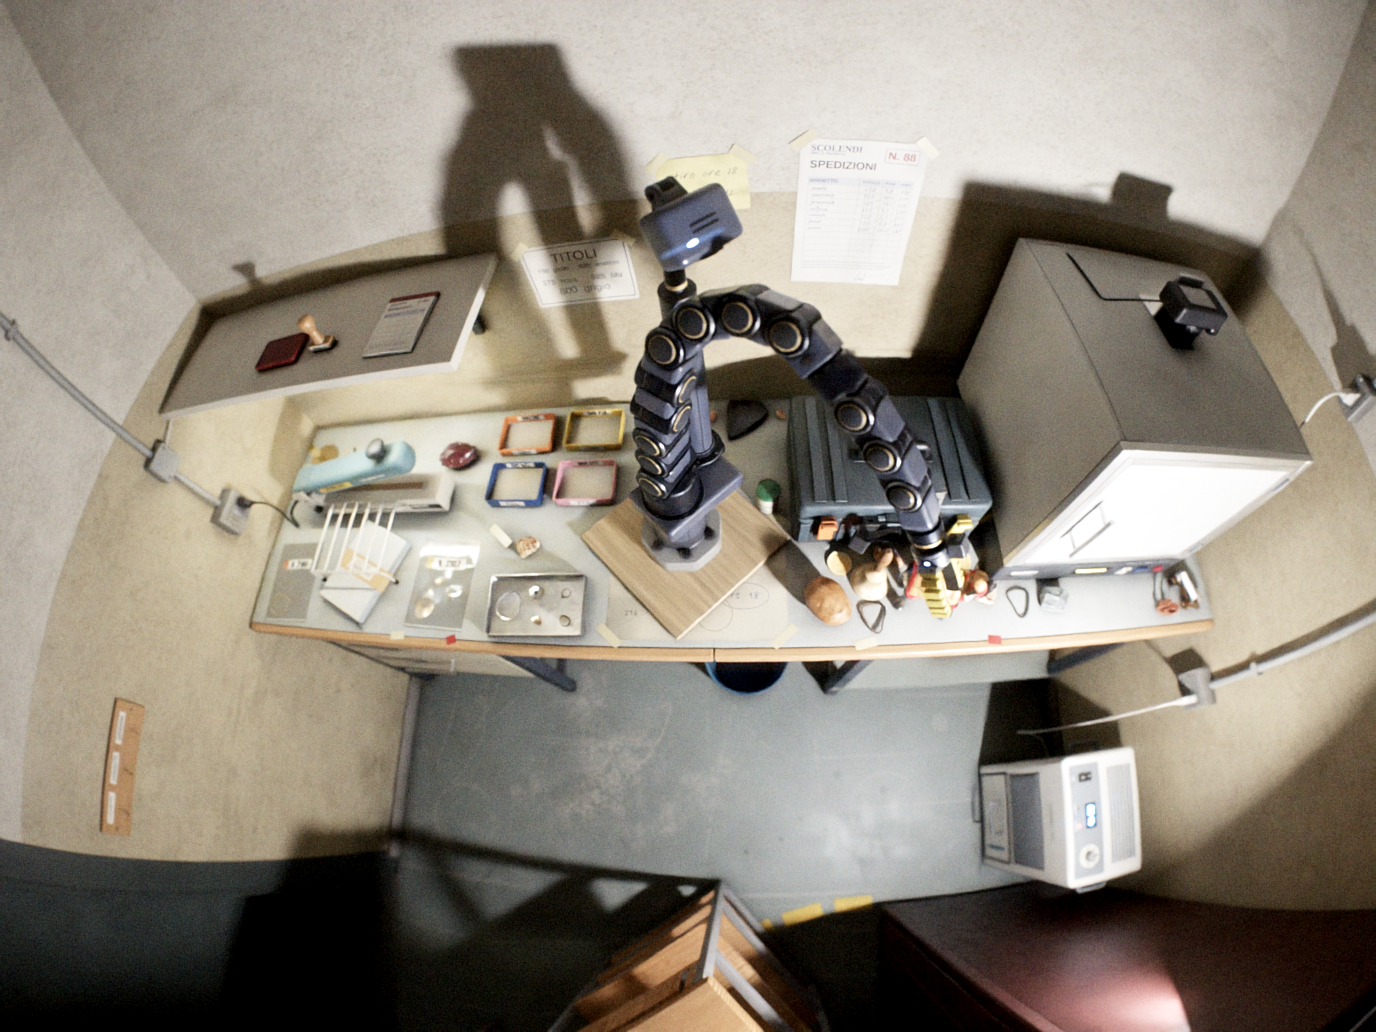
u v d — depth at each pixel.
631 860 1.612
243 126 0.591
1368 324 0.418
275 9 0.422
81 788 0.568
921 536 0.601
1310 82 0.292
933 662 1.658
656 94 0.652
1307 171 0.446
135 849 0.657
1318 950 0.264
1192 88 0.452
